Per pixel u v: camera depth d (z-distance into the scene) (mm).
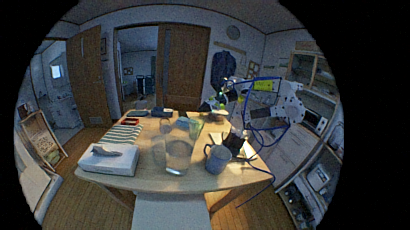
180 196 465
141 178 290
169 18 944
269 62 1112
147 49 3553
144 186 267
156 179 294
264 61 1221
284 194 689
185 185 286
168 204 423
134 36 1996
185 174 321
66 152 1020
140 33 1852
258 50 1169
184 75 1582
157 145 438
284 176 723
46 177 459
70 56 798
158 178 298
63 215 377
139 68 4212
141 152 390
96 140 1393
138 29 1601
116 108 1850
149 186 270
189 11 865
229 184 290
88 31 662
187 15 914
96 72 1122
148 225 323
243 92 358
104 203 655
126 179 276
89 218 488
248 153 417
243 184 287
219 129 622
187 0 669
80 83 1149
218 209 671
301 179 495
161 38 1168
